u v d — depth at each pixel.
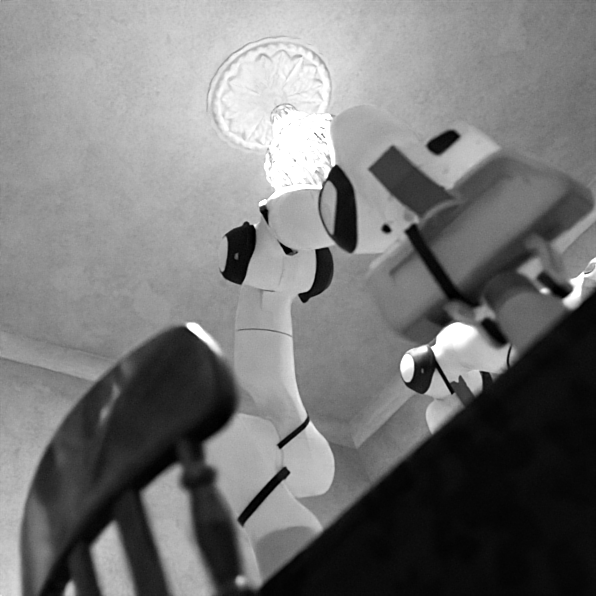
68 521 0.395
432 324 0.471
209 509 0.296
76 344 2.929
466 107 2.411
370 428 3.369
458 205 0.487
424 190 0.518
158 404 0.351
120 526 0.354
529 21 2.240
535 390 0.284
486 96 2.392
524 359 0.294
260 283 0.979
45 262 2.649
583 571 0.239
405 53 2.266
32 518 0.465
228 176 2.491
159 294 2.802
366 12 2.170
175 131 2.360
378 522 0.336
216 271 2.757
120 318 2.862
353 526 0.351
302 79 2.265
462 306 0.450
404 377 1.365
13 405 2.608
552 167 0.432
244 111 2.307
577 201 0.417
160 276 2.745
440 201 0.525
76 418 0.427
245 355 0.968
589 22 2.261
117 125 2.326
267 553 0.758
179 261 2.708
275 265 0.966
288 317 1.007
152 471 0.347
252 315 0.999
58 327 2.860
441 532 0.300
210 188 2.515
